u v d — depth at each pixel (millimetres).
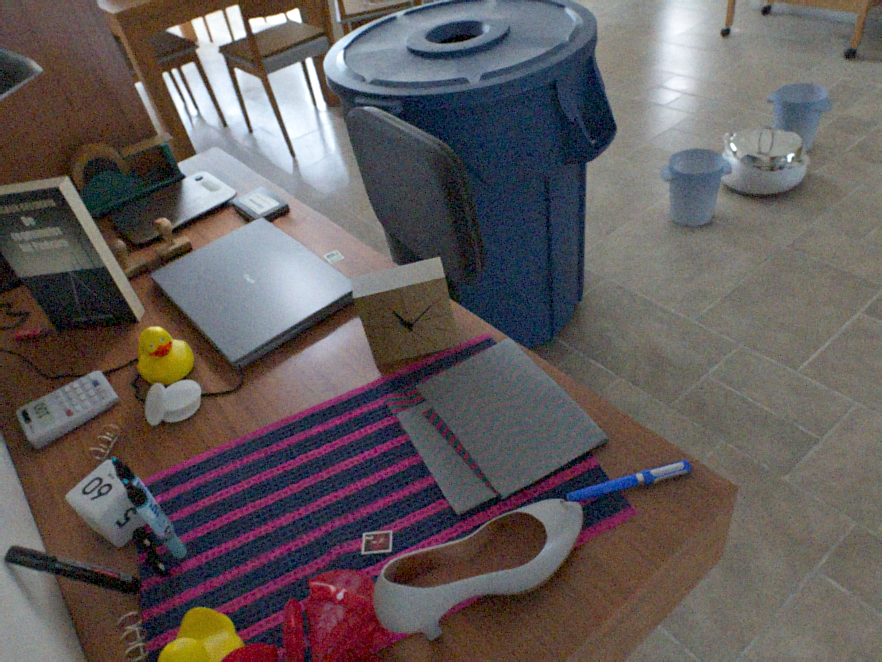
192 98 3952
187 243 1227
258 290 1070
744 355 1908
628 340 2021
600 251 2374
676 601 753
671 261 2273
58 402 947
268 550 732
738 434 1710
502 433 800
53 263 1014
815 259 2173
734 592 1414
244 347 967
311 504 769
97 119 1400
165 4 2997
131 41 2978
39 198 941
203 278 1120
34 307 1173
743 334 1969
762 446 1673
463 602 656
